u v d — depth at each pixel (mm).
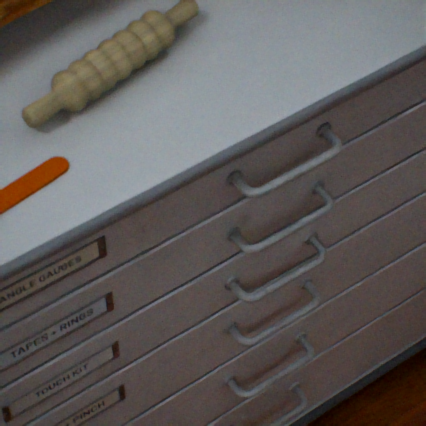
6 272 749
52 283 814
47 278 808
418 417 1408
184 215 862
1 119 831
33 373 886
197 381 1079
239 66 867
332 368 1266
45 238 759
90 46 882
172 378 1040
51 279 812
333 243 1062
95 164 802
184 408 1100
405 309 1279
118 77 841
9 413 901
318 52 877
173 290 935
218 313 1010
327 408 1319
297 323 1126
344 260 1093
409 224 1127
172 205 843
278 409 1251
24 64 869
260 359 1131
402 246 1154
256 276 1004
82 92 814
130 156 807
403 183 1056
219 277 963
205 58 873
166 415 1086
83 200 780
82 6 913
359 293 1169
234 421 1198
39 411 932
